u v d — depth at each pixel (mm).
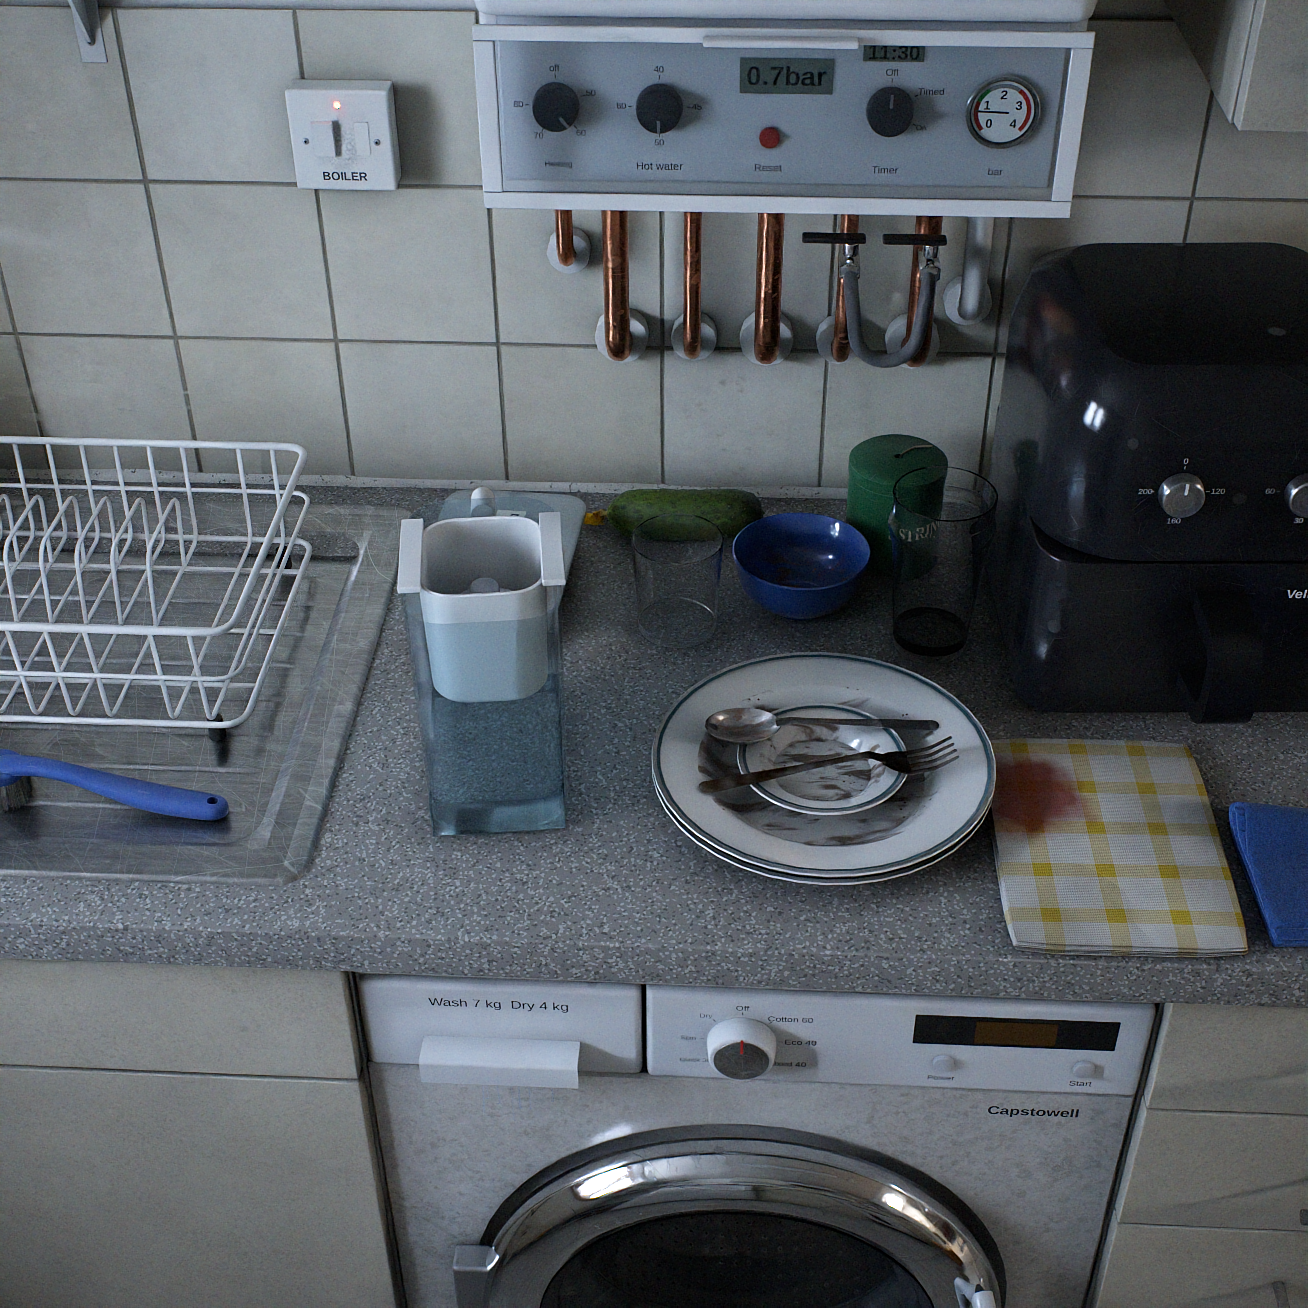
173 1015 1345
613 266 1493
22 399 1687
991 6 1123
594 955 1243
